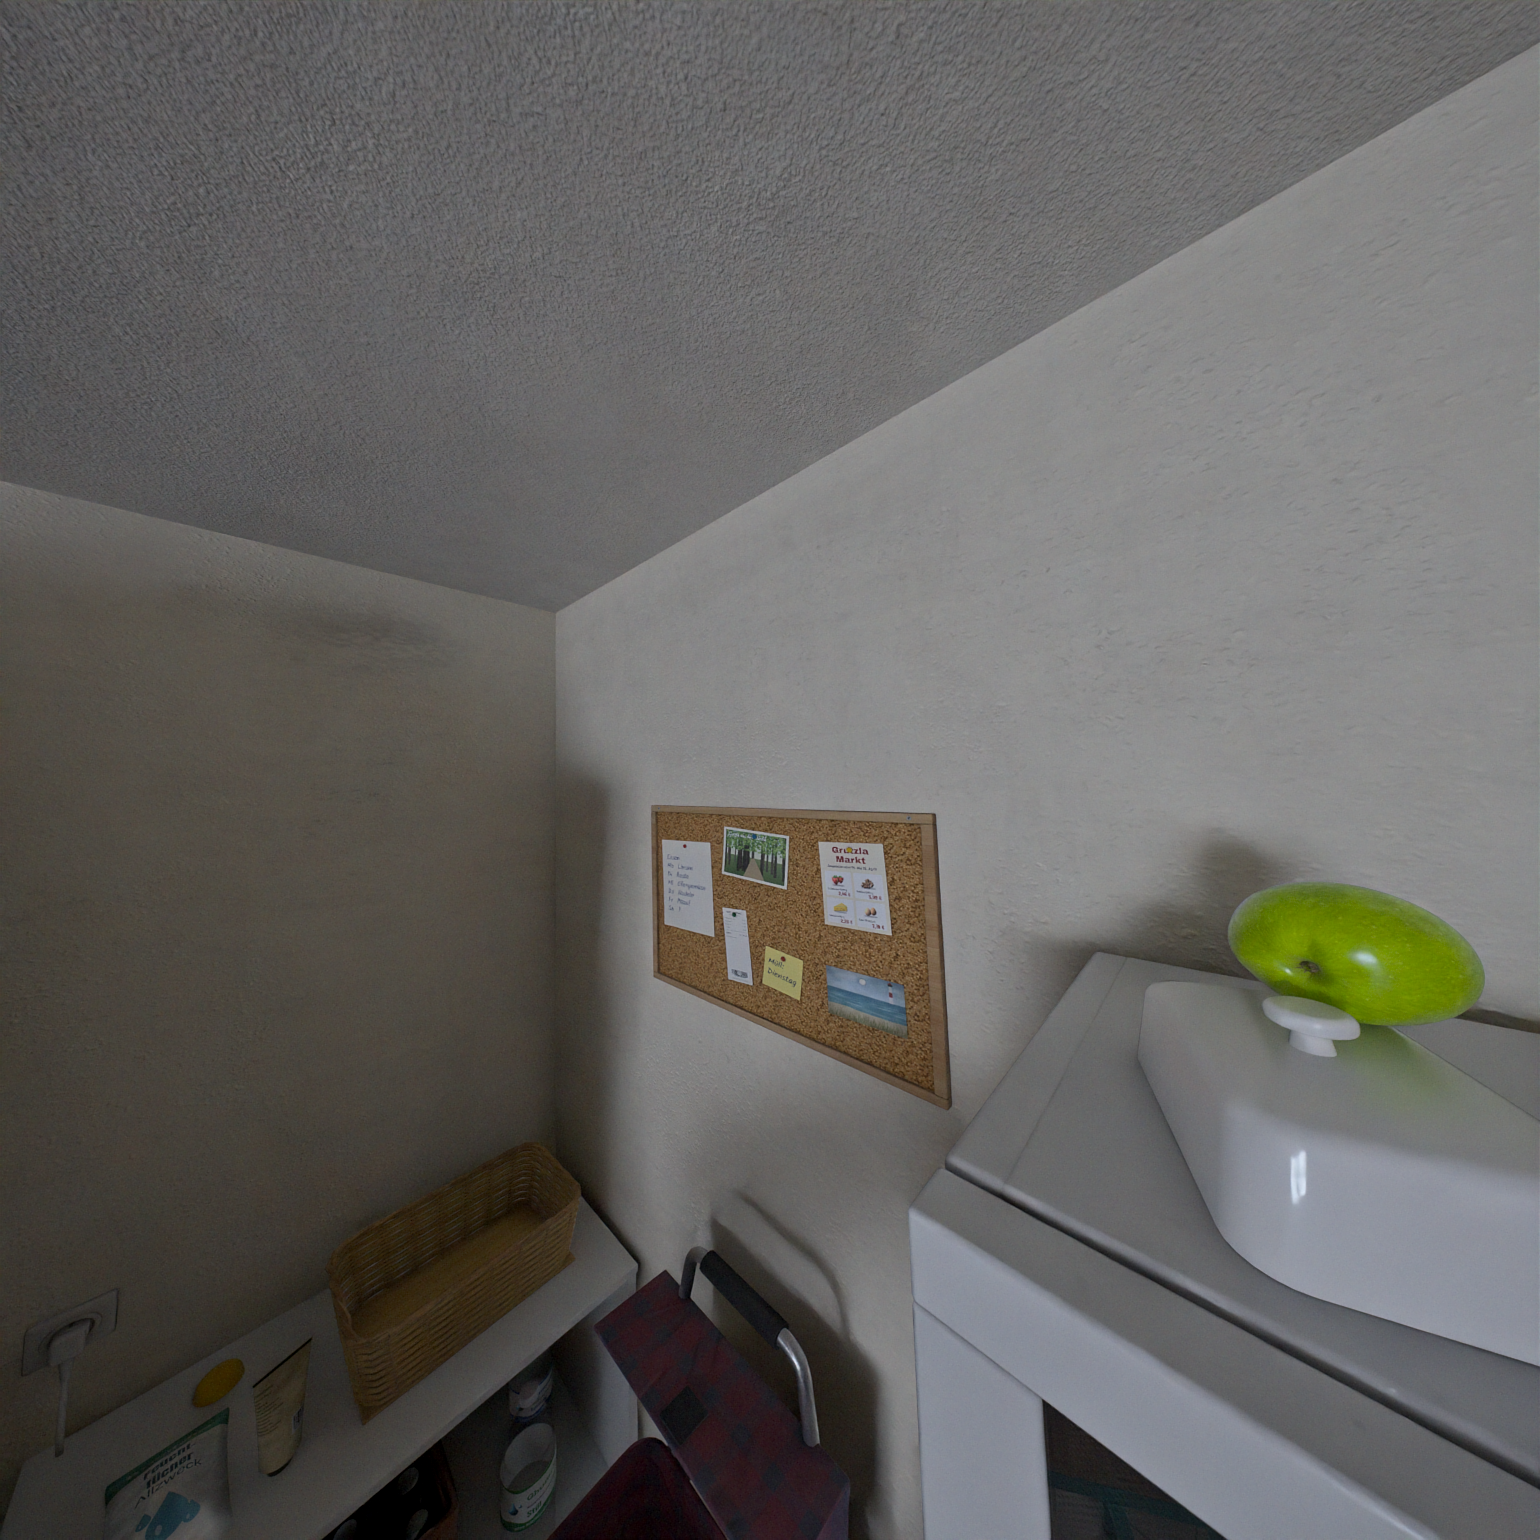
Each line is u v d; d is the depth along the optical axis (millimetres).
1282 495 396
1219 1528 123
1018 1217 178
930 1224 177
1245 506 411
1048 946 500
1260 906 241
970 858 557
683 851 907
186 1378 779
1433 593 344
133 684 813
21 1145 710
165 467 713
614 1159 1054
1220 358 424
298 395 588
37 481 739
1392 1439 117
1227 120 357
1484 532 330
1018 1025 517
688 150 368
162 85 329
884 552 646
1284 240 400
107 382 564
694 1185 870
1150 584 453
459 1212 1004
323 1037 949
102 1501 645
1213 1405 125
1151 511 454
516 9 299
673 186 390
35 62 317
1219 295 426
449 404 607
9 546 737
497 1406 1061
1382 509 360
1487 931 325
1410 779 348
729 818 824
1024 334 526
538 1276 906
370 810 1025
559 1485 939
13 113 341
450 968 1108
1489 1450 115
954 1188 191
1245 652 408
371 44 312
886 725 636
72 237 417
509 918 1205
